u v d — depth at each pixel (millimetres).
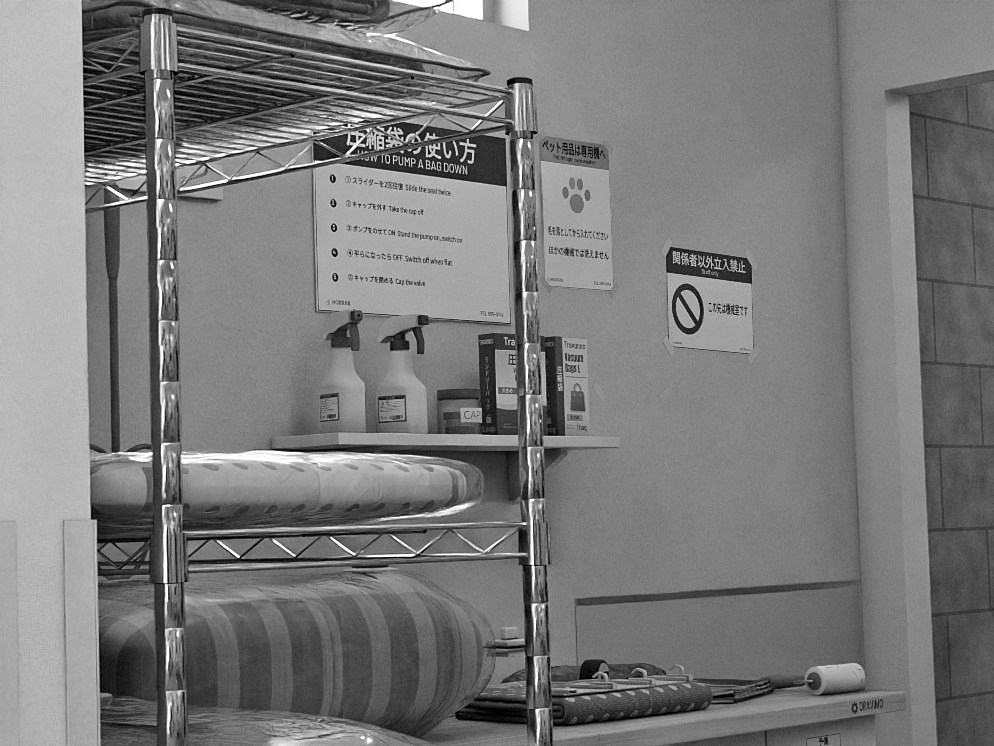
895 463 4919
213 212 3652
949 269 5344
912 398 4963
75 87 1735
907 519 4913
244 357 3679
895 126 4991
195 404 3595
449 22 4105
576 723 3250
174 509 1778
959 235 5389
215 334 3637
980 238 5462
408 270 3973
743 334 4711
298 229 3789
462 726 3286
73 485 1706
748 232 4751
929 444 5222
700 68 4666
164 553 1770
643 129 4509
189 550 3565
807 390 4872
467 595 4032
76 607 1697
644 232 4488
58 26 1727
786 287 4841
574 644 4240
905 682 4883
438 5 2186
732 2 4768
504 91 2121
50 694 1677
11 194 1683
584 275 4338
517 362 2118
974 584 5326
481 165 4136
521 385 2112
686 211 4596
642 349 4456
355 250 3879
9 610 1652
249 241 3705
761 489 4720
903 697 3691
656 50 4559
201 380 3608
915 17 4918
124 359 3496
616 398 4385
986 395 5430
